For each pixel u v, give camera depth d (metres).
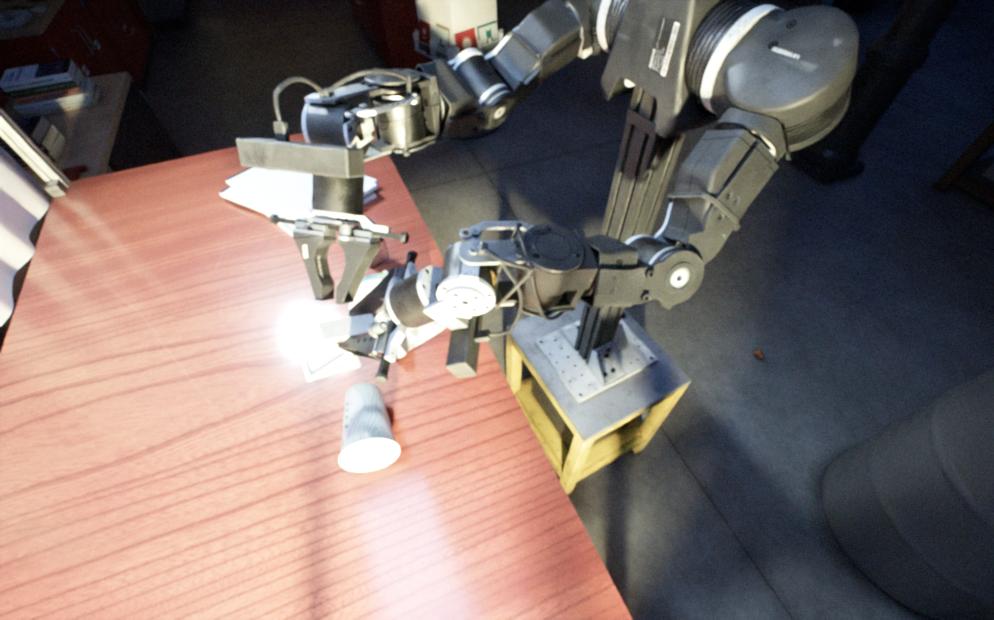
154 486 0.590
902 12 1.818
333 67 3.264
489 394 0.674
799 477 1.341
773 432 1.433
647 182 0.641
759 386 1.541
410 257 0.519
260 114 2.818
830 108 0.406
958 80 3.040
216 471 0.602
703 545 1.226
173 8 3.679
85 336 0.750
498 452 0.616
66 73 1.539
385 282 0.507
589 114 2.781
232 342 0.740
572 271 0.400
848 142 2.176
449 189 2.290
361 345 0.467
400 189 1.010
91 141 1.469
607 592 0.509
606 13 0.535
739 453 1.390
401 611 0.500
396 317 0.448
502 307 1.780
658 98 0.508
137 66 2.932
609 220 0.738
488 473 0.597
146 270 0.850
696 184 0.436
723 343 1.658
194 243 0.898
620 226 0.711
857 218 2.114
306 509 0.570
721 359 1.613
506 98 0.554
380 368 0.434
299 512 0.568
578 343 1.032
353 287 0.517
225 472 0.601
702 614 1.125
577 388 0.996
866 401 1.501
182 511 0.570
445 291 0.400
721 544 1.227
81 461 0.613
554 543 0.542
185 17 3.976
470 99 0.518
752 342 1.660
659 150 0.598
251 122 2.753
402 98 0.480
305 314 0.777
